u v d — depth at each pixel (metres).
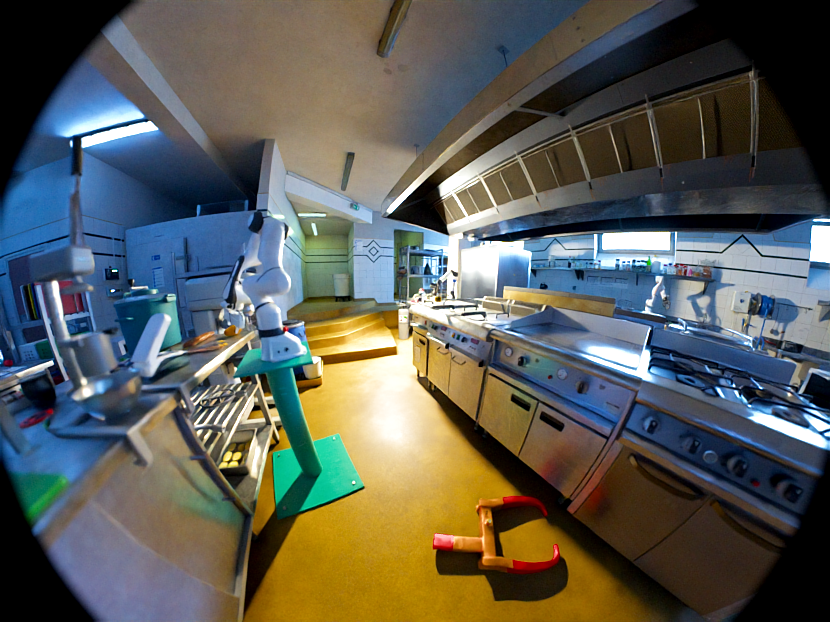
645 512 0.295
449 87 1.061
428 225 2.653
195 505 0.275
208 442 0.501
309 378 1.983
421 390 2.044
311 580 0.394
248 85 0.694
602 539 0.437
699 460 0.200
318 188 2.930
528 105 0.725
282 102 1.008
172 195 1.669
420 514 0.772
